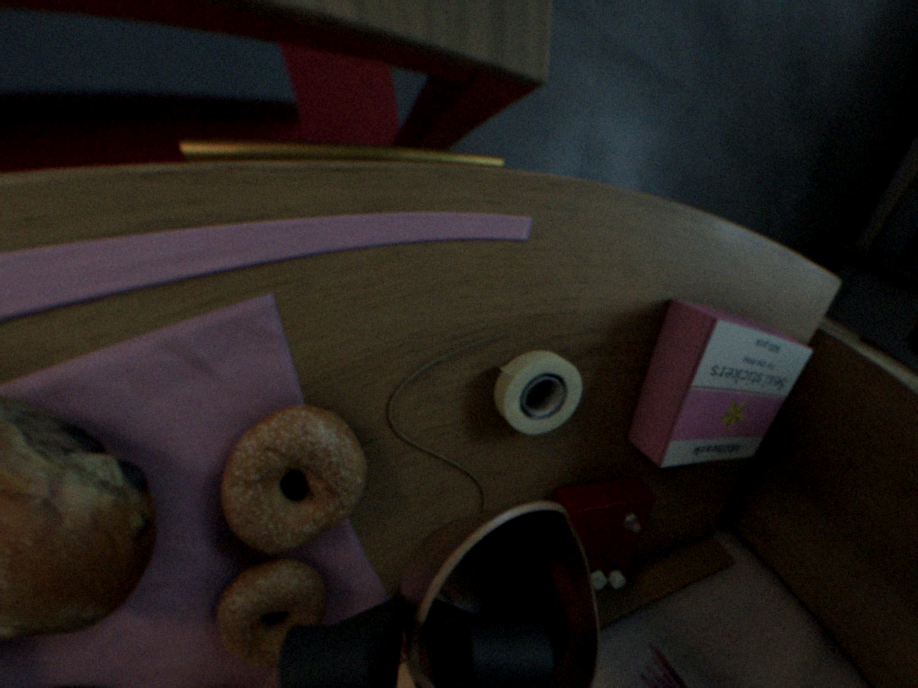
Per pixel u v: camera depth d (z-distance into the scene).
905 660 0.455
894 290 0.781
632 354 0.199
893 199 0.380
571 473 0.271
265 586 0.119
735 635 0.497
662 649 0.453
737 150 0.284
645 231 0.107
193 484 0.053
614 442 0.270
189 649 0.094
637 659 0.438
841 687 0.520
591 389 0.209
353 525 0.164
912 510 0.345
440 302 0.091
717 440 0.278
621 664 0.429
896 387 0.273
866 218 0.570
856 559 0.438
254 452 0.067
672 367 0.204
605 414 0.237
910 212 0.394
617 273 0.131
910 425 0.289
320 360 0.071
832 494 0.412
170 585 0.066
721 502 0.478
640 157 0.268
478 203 0.052
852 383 0.305
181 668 0.092
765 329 0.197
